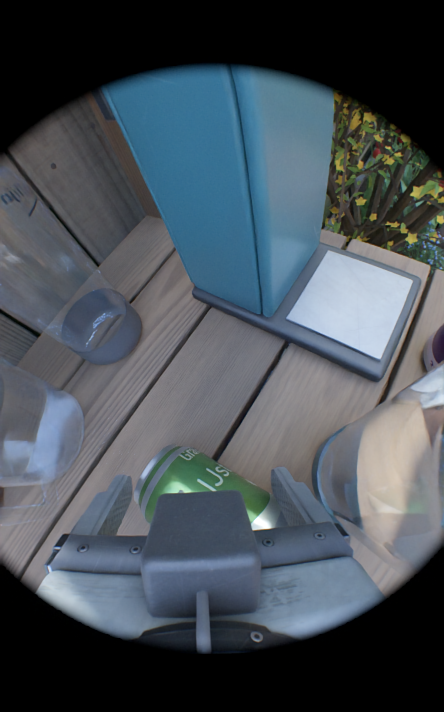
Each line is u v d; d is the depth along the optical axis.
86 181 0.331
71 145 0.288
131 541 0.094
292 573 0.075
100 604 0.063
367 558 0.176
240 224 0.167
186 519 0.077
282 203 0.158
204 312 0.309
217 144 0.123
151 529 0.073
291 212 0.176
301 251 0.236
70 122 0.268
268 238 0.168
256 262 0.197
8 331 0.338
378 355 0.217
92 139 0.305
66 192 0.317
